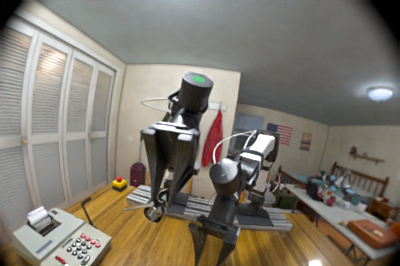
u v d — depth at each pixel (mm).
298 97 1961
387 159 1369
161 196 197
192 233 214
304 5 454
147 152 182
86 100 1288
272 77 1558
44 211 258
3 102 462
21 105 598
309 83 1368
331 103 1684
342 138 2628
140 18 817
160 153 198
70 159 1204
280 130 3395
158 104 1848
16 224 559
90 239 284
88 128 1411
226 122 1783
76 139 1250
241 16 706
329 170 2947
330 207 896
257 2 553
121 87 1853
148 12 752
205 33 982
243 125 3461
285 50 942
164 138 183
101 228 392
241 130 3475
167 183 578
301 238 463
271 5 543
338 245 1024
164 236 442
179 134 170
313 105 2082
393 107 877
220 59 1420
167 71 1764
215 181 224
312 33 633
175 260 345
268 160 472
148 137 169
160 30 987
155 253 357
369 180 1698
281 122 3361
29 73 592
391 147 1308
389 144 1354
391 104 855
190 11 734
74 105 1138
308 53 858
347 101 1379
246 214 584
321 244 407
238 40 997
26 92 613
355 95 1133
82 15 680
